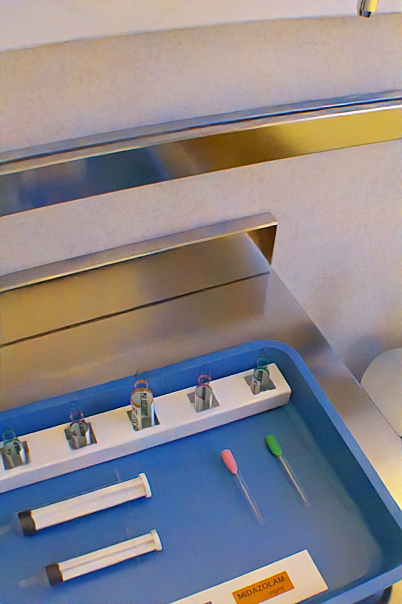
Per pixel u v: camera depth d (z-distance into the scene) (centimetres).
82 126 43.9
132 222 52.0
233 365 49.7
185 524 42.3
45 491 42.6
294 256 64.8
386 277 75.3
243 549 41.5
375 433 49.8
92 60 40.9
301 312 58.2
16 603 36.8
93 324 54.3
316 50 48.9
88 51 40.3
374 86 54.3
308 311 72.5
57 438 43.5
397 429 72.8
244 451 46.9
